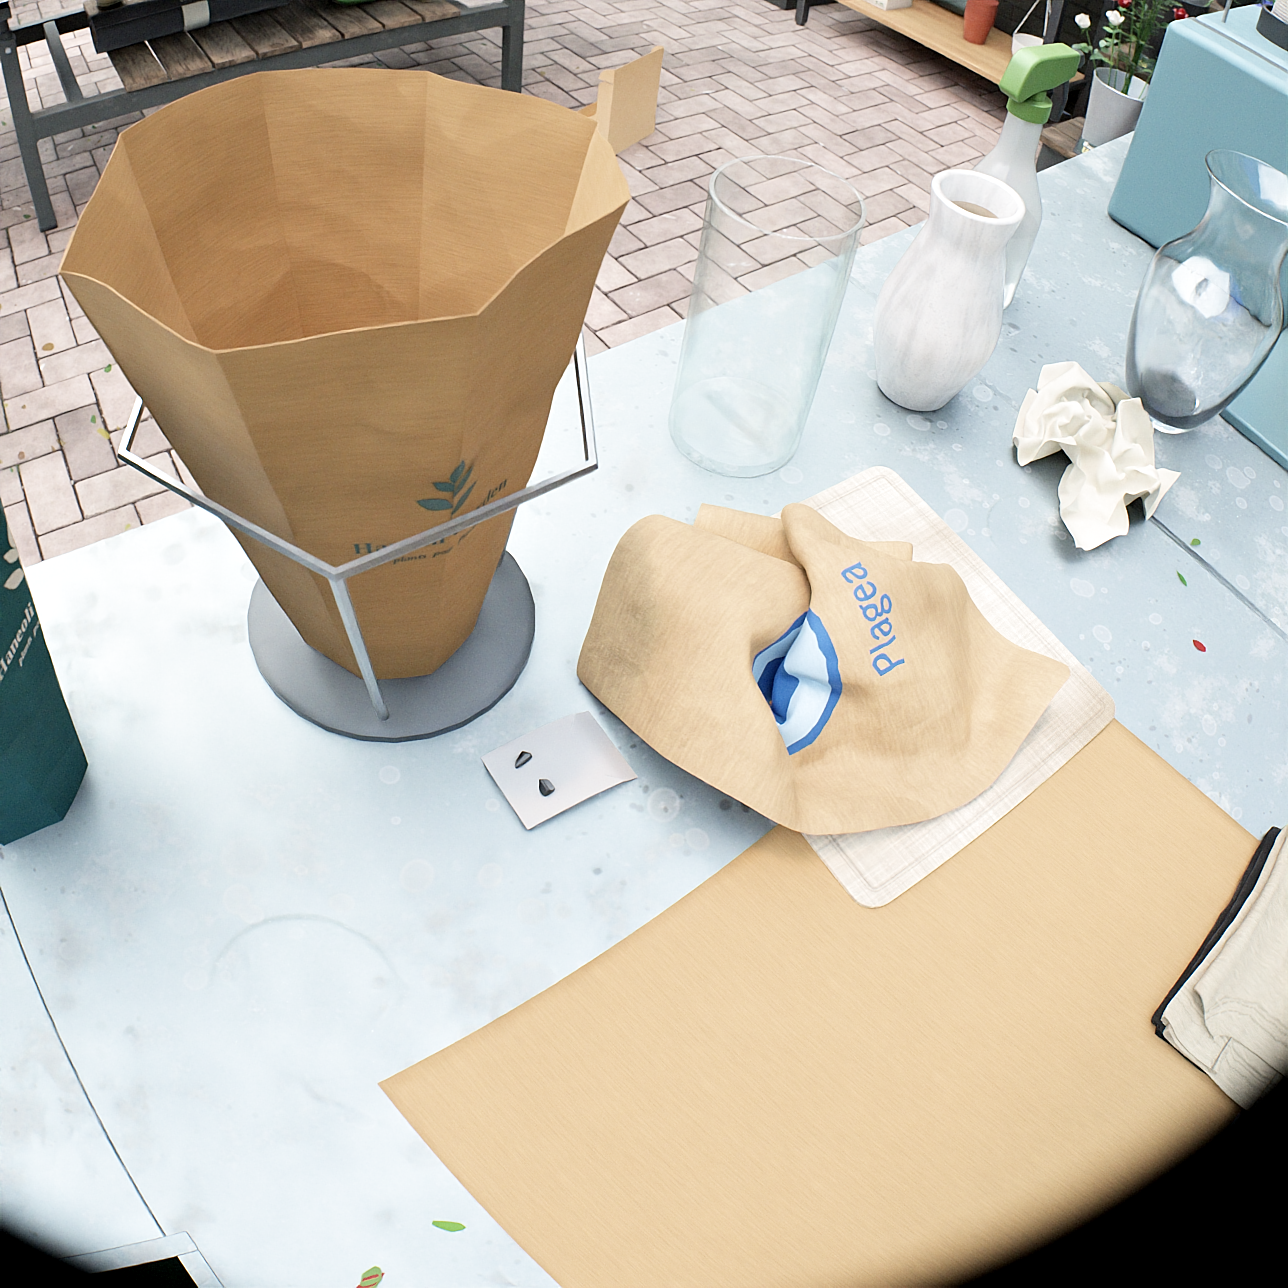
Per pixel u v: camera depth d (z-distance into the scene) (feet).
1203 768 1.465
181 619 1.759
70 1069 0.995
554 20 12.020
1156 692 1.633
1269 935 1.065
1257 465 2.164
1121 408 2.107
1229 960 1.033
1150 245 3.046
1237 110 2.553
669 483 2.124
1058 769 1.517
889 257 2.874
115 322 1.072
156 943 1.220
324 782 1.513
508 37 9.632
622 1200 0.917
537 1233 0.867
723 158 9.346
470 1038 1.149
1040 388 2.354
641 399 2.337
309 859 1.389
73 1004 1.095
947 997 1.171
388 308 1.656
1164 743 1.530
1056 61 2.270
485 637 1.750
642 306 7.431
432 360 1.019
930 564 1.693
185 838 1.389
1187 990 1.040
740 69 11.107
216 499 1.355
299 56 8.457
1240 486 2.103
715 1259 0.817
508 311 1.054
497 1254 0.833
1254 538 1.955
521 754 1.542
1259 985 0.997
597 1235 0.864
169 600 1.792
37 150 7.462
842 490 2.102
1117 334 2.618
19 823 1.287
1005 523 2.034
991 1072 1.039
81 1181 0.828
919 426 2.288
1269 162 2.498
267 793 1.482
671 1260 0.821
